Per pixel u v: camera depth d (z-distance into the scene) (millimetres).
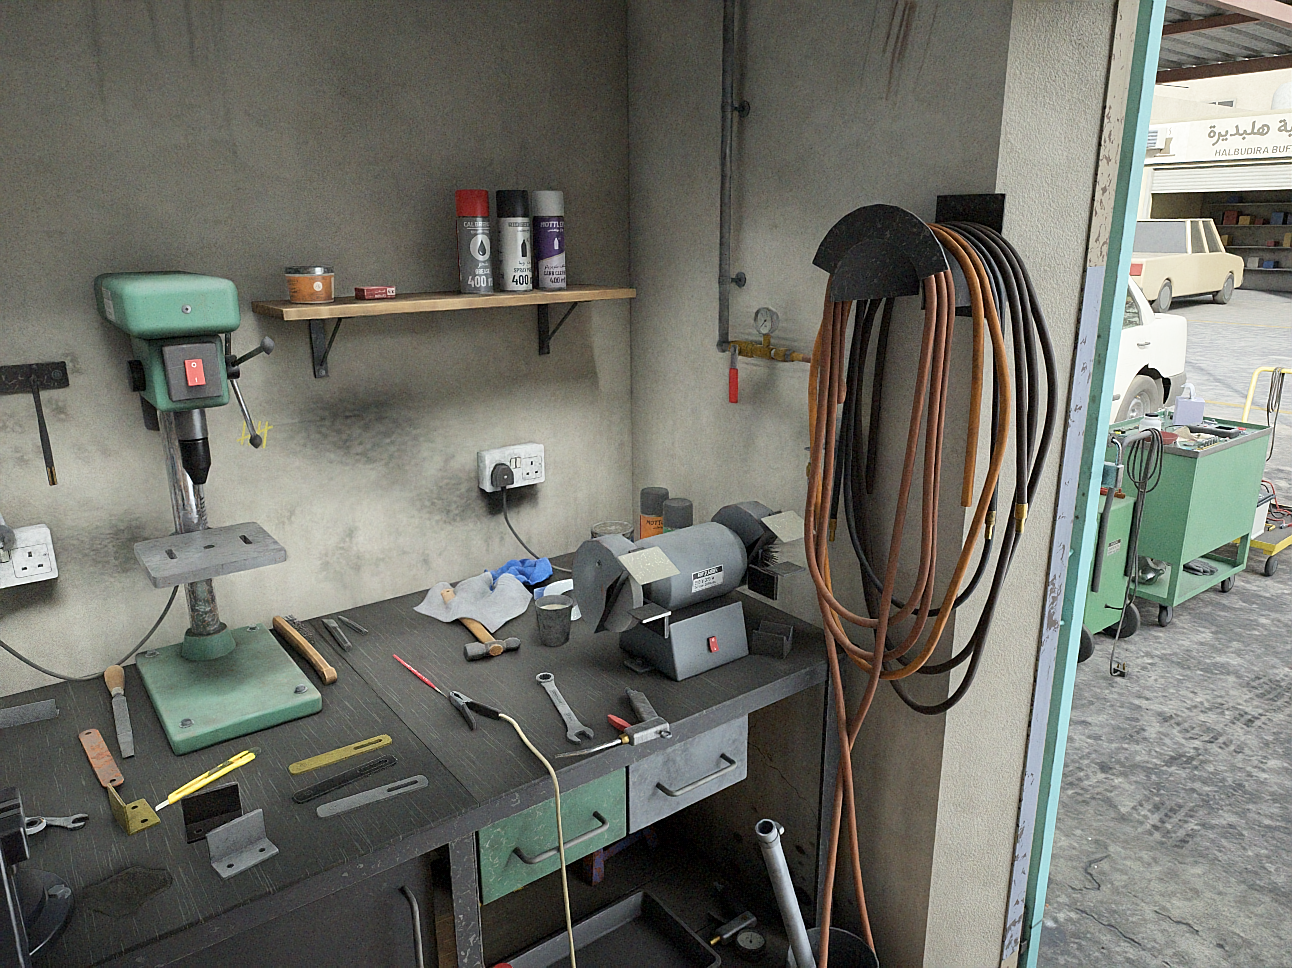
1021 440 1319
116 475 1573
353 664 1634
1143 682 3440
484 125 1836
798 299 1716
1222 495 3861
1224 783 2820
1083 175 1375
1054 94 1336
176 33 1488
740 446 1918
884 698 1712
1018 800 1675
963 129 1386
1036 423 1324
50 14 1385
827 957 1794
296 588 1807
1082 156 1367
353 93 1672
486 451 1979
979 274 1265
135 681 1579
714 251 1881
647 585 1531
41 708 1453
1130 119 1426
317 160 1660
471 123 1819
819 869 1794
